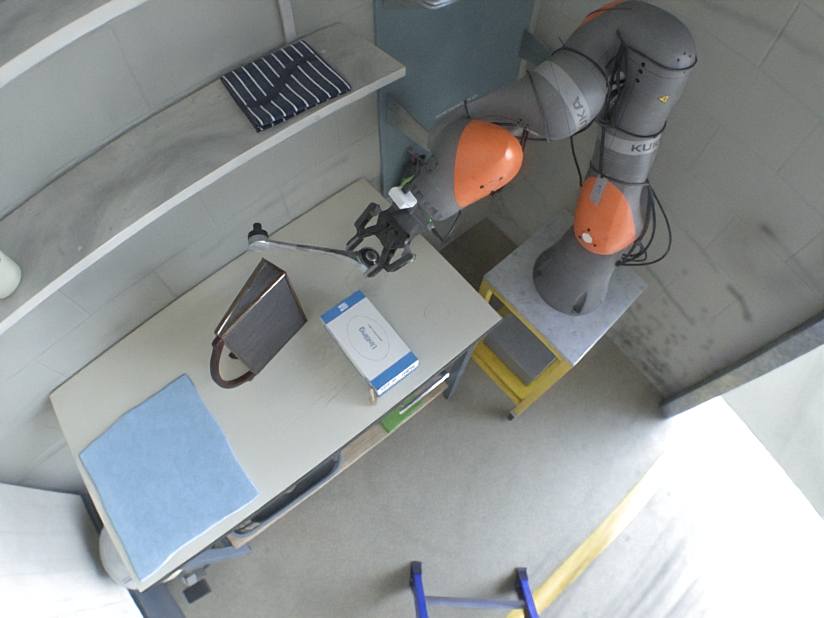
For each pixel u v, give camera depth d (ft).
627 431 6.234
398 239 2.801
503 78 4.829
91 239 2.188
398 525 5.778
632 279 4.444
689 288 4.915
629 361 6.697
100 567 4.376
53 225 2.240
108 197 2.308
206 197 3.481
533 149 5.851
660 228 4.815
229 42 2.603
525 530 5.705
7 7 1.460
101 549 4.289
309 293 4.092
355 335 3.688
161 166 2.389
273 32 2.754
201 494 3.333
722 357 4.988
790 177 3.137
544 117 2.362
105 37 2.042
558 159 5.577
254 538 5.692
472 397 6.520
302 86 2.589
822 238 3.137
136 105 2.489
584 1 3.821
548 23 4.350
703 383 5.318
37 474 4.381
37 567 3.407
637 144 2.666
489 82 4.722
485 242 7.631
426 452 6.197
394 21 3.257
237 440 3.536
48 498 4.328
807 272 3.434
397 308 4.020
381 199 4.528
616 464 6.036
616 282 4.431
